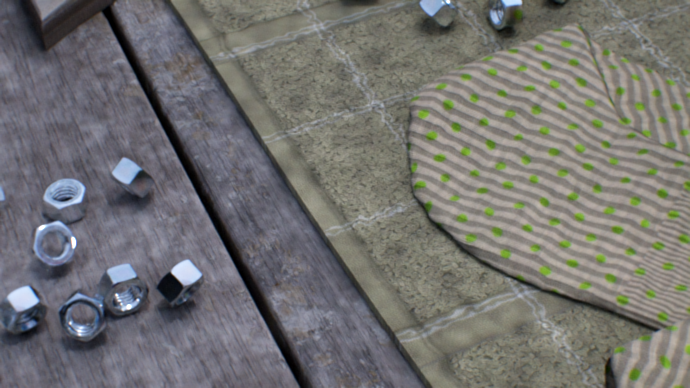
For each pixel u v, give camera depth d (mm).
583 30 571
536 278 494
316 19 605
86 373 479
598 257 498
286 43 594
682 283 489
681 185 514
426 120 543
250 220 528
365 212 523
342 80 576
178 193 539
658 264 495
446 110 544
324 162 542
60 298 503
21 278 510
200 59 595
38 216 532
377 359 481
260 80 577
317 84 574
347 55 587
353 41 593
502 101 545
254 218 529
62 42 606
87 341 483
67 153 557
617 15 602
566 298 491
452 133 540
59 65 595
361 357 481
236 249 522
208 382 475
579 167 526
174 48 601
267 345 486
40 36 607
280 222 527
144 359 483
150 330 492
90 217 531
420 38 594
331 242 513
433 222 518
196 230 525
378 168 539
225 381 475
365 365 479
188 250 518
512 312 487
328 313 496
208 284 506
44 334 491
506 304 490
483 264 503
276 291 503
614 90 556
